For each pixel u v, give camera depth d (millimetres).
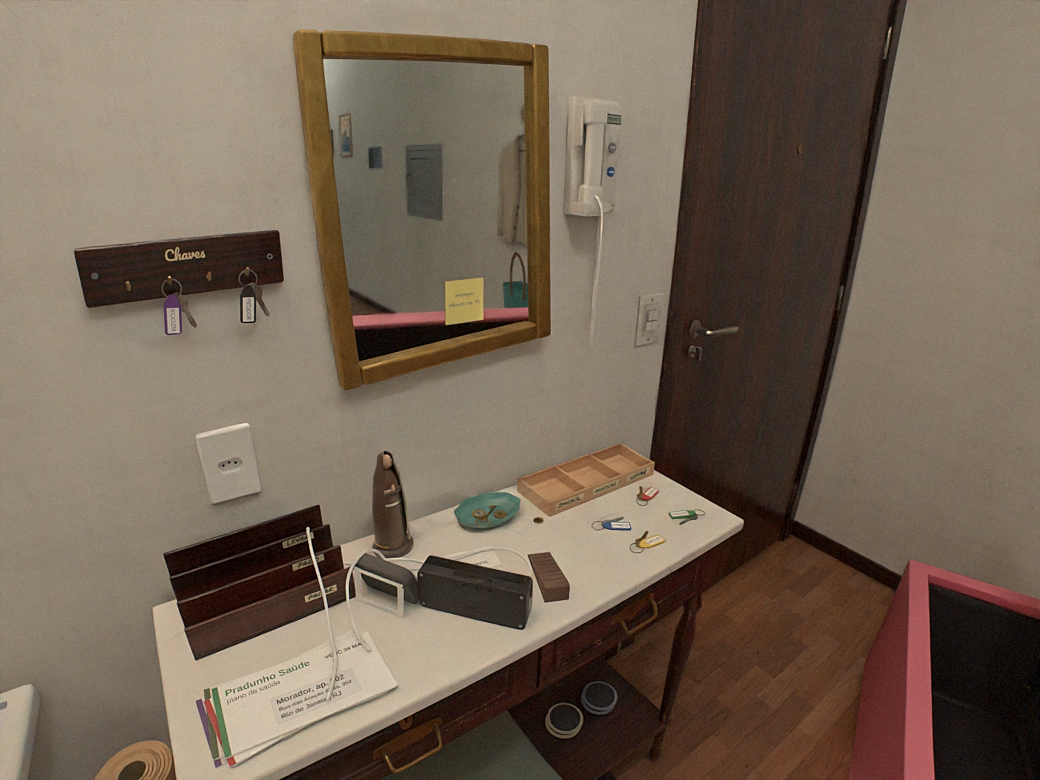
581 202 1013
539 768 1180
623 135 1070
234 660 715
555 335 1138
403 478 1032
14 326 603
